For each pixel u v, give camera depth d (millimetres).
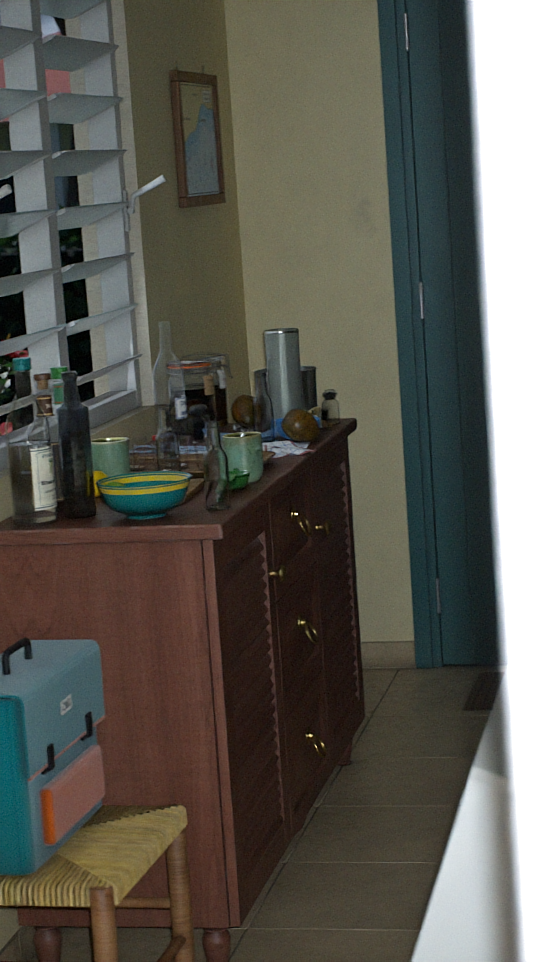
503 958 2333
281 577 4241
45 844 3242
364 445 6187
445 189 6019
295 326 6172
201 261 5682
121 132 5060
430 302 6080
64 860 3270
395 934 4106
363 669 6283
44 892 3172
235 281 6079
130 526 3798
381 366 6139
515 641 875
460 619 6212
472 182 6000
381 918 4199
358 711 5214
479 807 2311
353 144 6052
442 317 6079
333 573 4962
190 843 3884
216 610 3803
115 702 3870
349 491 5198
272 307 6176
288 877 4480
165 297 5295
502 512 872
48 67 4797
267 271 6162
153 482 3969
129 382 5110
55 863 3260
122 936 4196
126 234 5072
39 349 4526
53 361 4523
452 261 6050
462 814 2316
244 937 4145
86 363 11155
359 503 6218
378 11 5963
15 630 3887
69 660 3373
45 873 3219
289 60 6051
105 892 3140
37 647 3468
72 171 4894
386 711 5783
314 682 4671
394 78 5984
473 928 2334
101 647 3858
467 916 2334
